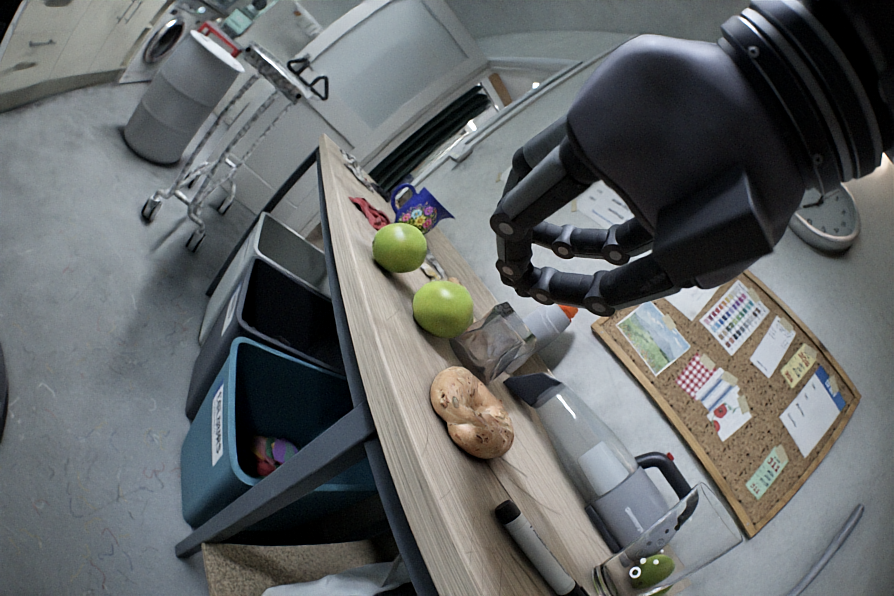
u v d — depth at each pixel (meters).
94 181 0.641
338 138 1.785
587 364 0.591
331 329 1.038
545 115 1.058
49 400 0.270
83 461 0.297
